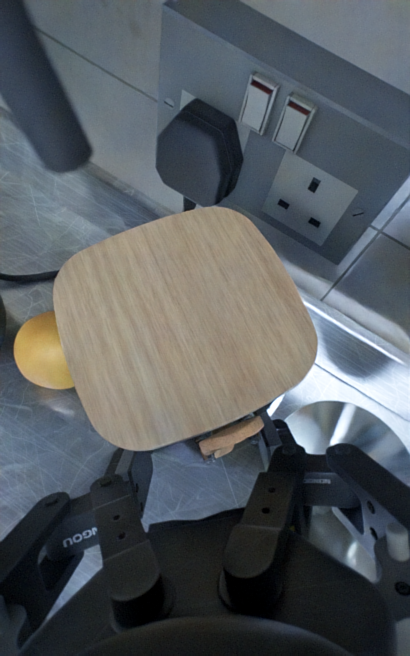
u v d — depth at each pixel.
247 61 0.180
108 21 0.250
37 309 0.358
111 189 0.351
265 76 0.181
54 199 0.418
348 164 0.191
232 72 0.187
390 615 0.079
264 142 0.206
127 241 0.153
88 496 0.141
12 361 0.331
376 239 0.265
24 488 0.289
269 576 0.082
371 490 0.111
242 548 0.088
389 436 0.308
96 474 0.303
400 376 0.335
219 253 0.150
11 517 0.279
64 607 0.091
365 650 0.071
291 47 0.192
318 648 0.054
